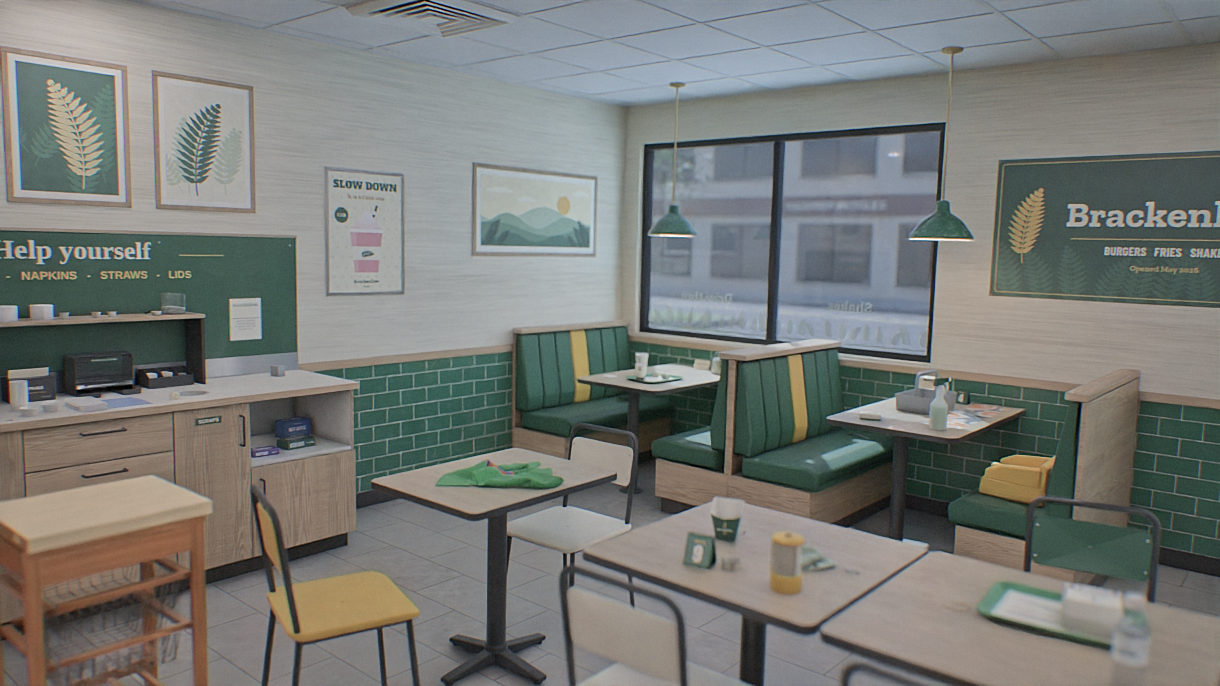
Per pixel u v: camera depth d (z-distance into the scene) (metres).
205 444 3.964
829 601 2.219
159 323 4.328
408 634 2.794
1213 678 1.861
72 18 3.944
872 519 5.365
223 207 4.532
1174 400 4.599
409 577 4.254
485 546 4.715
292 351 4.885
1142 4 3.770
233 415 4.052
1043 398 5.027
